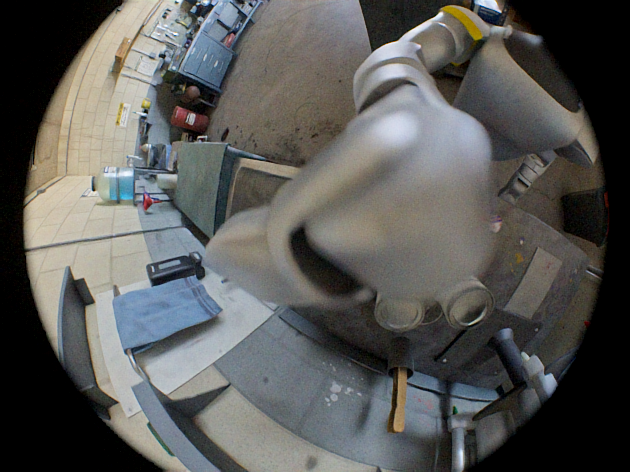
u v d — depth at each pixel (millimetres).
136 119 1339
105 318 179
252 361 329
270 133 1589
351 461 104
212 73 1664
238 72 1807
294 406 236
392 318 273
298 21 1214
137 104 1230
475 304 192
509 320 202
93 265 272
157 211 950
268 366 330
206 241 855
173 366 211
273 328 471
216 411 165
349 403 261
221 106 2043
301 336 470
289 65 1375
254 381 274
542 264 161
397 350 326
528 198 578
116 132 1127
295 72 1353
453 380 280
